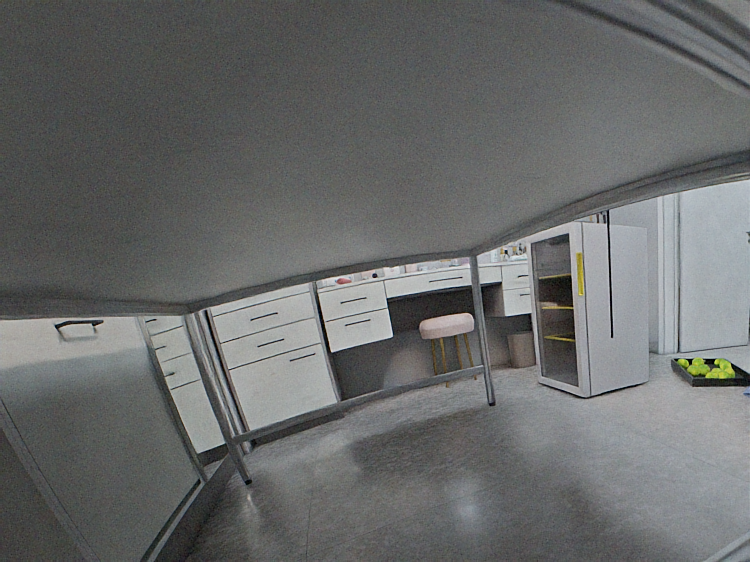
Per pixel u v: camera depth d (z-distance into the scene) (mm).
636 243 1696
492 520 983
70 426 418
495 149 420
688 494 1070
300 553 851
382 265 1279
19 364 283
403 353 2390
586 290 1642
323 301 1592
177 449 894
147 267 398
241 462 1193
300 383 1677
